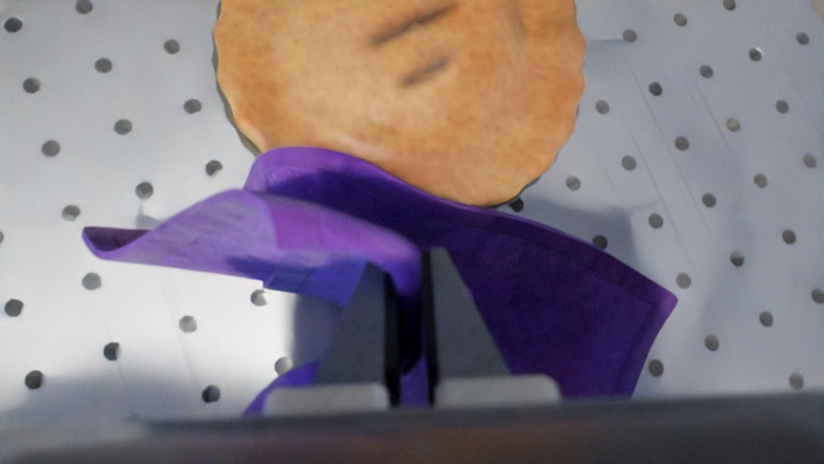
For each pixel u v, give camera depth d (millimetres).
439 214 192
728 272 248
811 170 262
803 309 248
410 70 196
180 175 228
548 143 205
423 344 124
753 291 247
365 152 198
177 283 220
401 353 127
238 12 202
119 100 231
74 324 213
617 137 254
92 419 207
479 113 201
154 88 234
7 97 226
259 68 200
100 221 221
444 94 196
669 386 234
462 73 198
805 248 254
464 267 218
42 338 210
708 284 245
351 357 98
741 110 264
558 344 228
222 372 215
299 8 201
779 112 273
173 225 138
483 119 202
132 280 218
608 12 267
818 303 252
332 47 195
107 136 228
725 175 257
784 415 63
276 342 220
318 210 108
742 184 257
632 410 64
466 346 99
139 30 238
